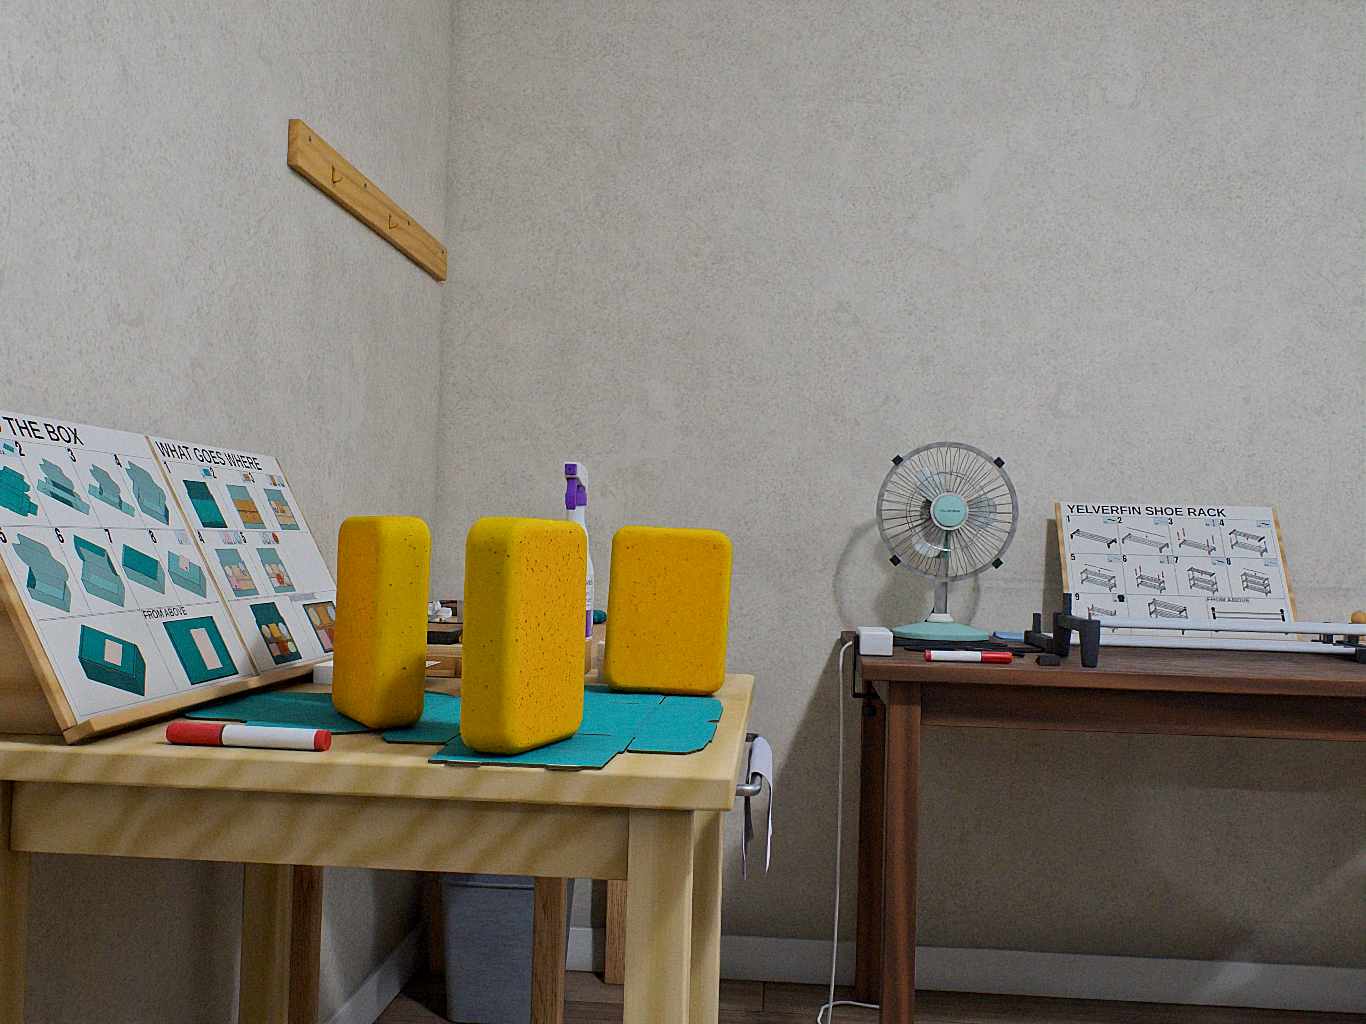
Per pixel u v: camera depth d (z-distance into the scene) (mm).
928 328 2624
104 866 1394
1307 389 2561
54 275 1271
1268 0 2593
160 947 1527
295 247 1890
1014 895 2572
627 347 2671
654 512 2655
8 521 1048
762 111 2666
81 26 1308
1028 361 2606
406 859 1023
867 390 2630
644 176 2681
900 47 2648
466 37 2721
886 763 1941
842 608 2618
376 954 2362
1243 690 1856
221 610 1346
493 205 2704
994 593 2596
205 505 1434
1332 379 2558
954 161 2632
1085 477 2589
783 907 2607
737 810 2621
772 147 2662
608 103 2692
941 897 2583
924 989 2569
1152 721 1913
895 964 1915
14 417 1135
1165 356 2585
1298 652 2166
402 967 2491
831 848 2604
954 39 2640
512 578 972
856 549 2620
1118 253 2599
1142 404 2586
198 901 1625
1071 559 2472
